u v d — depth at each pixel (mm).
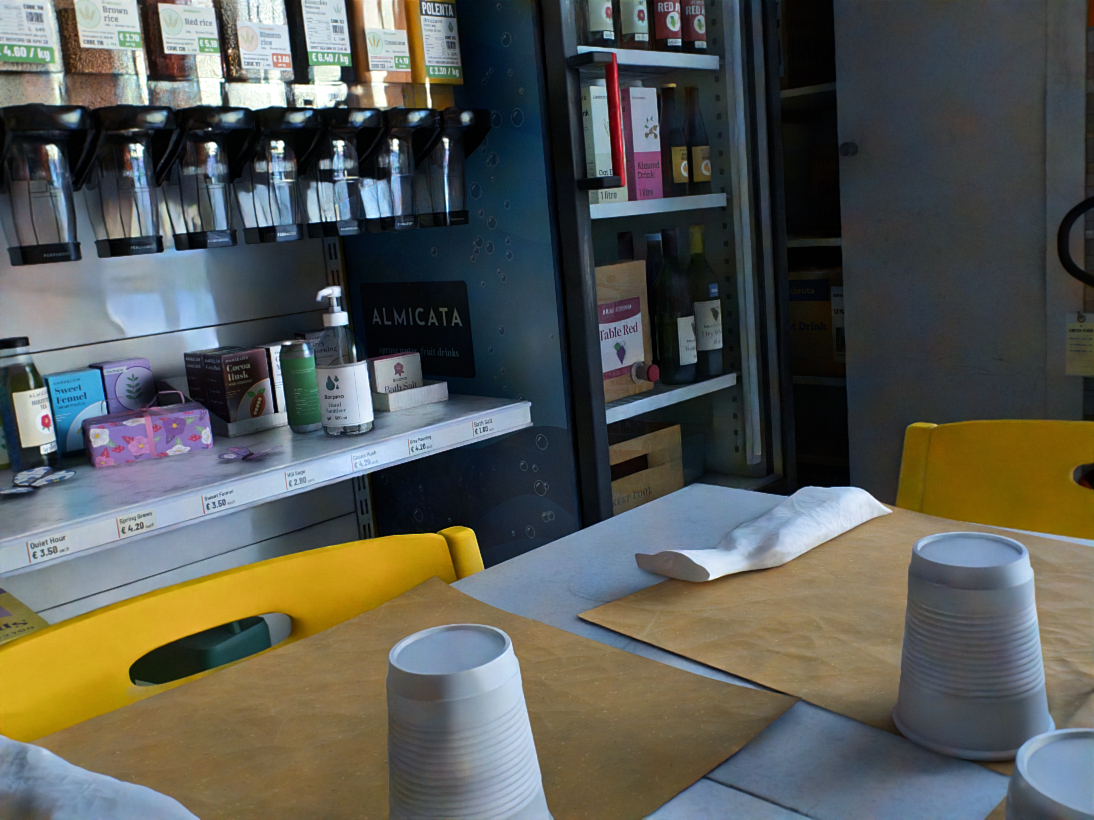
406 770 401
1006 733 457
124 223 1686
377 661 621
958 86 2109
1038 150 2027
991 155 2090
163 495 1250
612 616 656
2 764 487
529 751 416
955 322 2207
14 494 1325
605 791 461
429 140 1560
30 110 1126
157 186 1347
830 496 773
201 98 1361
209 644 1401
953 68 2109
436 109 1533
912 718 480
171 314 1753
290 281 1911
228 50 1358
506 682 402
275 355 1625
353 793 478
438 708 392
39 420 1430
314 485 1383
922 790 444
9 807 451
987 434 963
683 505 885
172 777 507
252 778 499
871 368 2361
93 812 435
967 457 973
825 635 603
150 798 447
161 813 438
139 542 1739
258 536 1899
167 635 683
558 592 710
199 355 1616
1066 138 1953
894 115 2212
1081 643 565
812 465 2783
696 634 620
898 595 651
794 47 2583
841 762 471
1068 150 1954
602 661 594
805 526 734
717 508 868
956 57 2101
